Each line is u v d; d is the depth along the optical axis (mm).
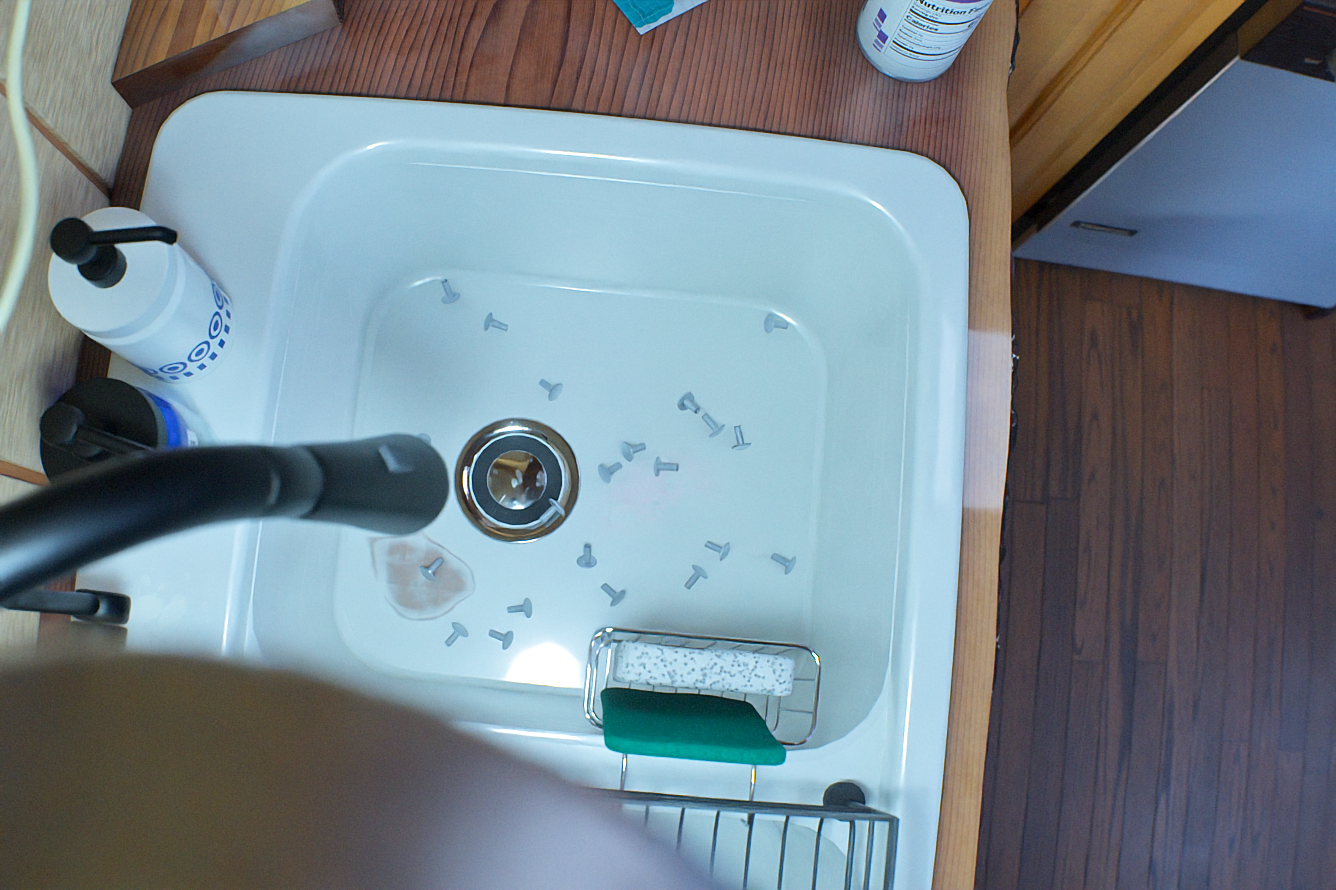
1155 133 1112
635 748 549
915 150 699
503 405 875
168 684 88
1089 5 932
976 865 1520
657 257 825
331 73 706
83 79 629
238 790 82
